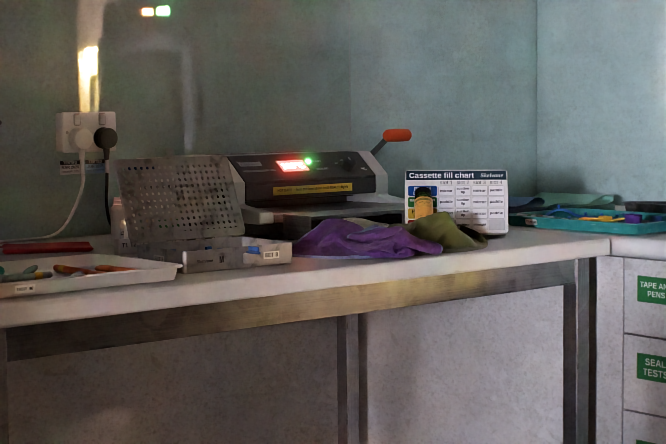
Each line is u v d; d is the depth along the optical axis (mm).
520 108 3530
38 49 2666
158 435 2898
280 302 2164
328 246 2374
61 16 2693
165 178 2308
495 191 2646
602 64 3400
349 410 3126
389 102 3246
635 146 3340
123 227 2378
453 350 2998
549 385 2800
